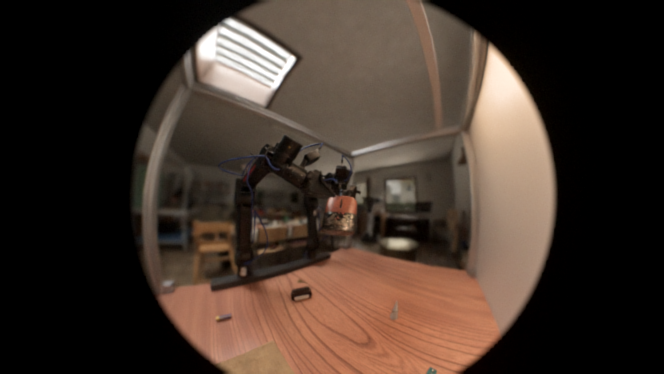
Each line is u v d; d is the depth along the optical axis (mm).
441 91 1038
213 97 319
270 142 2568
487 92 212
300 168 324
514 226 187
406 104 1398
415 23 146
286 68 989
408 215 3802
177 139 1601
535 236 107
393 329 245
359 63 898
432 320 246
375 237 3432
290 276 530
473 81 233
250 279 412
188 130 1469
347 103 1506
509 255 189
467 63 589
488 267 296
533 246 108
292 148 285
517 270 141
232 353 117
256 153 3116
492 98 200
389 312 317
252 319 238
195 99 916
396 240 2361
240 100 407
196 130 1556
